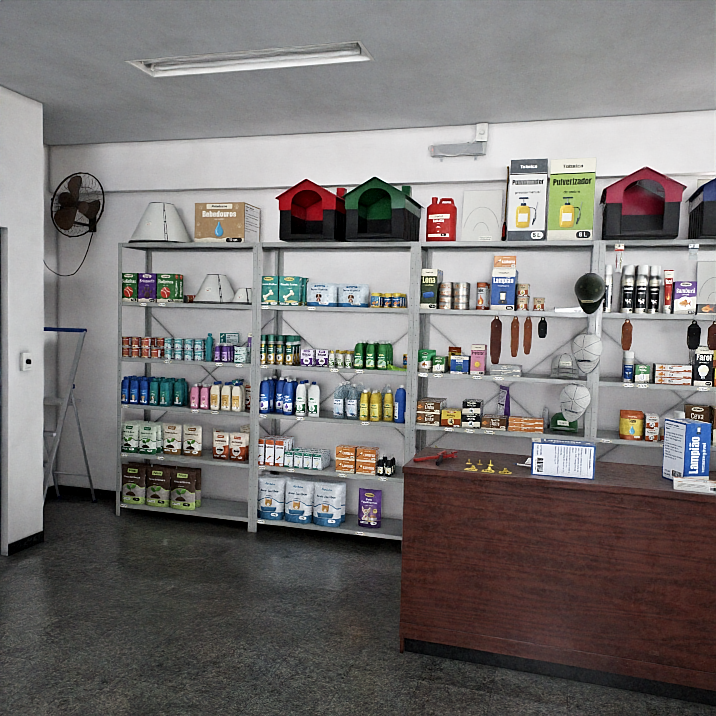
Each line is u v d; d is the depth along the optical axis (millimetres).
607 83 3998
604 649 3092
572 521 3104
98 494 6028
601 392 4815
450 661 3318
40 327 4768
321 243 4930
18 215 4543
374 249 5218
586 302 4388
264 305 5079
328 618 3746
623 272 4466
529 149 4778
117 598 3942
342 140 5156
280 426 5520
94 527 5215
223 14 3218
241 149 5392
